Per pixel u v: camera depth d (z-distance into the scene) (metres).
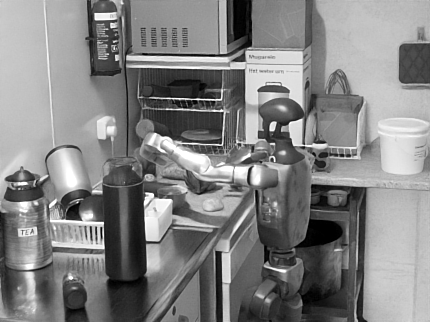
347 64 3.814
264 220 2.759
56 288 2.365
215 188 3.210
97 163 3.317
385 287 4.029
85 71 3.162
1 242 2.584
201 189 3.162
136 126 3.631
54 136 2.926
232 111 4.006
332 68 3.836
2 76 2.564
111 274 2.389
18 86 2.665
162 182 3.335
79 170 2.792
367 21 3.746
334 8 3.768
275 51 3.592
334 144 3.642
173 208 2.966
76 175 2.772
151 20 3.433
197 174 2.703
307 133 3.621
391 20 3.718
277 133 2.803
